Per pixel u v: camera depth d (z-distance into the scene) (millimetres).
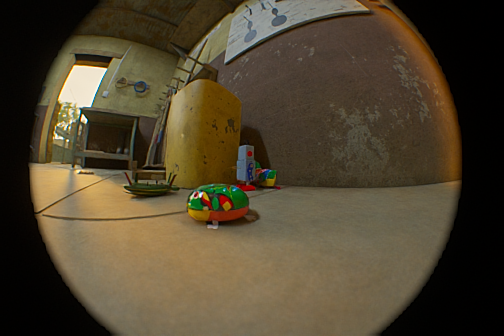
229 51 613
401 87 120
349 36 195
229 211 101
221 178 337
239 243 74
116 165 1277
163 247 57
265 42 453
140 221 82
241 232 91
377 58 152
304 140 350
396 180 161
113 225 57
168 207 136
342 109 269
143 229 70
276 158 411
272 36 417
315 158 326
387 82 153
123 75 1161
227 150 357
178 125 304
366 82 205
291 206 159
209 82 293
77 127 505
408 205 60
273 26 392
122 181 284
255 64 491
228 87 611
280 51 400
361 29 146
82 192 87
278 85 411
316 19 254
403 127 141
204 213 97
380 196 132
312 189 288
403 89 116
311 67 321
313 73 319
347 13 144
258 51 481
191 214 98
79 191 86
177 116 313
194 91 285
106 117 929
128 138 1281
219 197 102
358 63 207
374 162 211
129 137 1294
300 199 195
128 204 114
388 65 131
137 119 1247
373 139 212
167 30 1189
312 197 202
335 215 107
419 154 104
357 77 222
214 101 308
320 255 52
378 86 180
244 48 520
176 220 102
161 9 675
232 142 377
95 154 761
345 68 242
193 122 283
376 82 181
